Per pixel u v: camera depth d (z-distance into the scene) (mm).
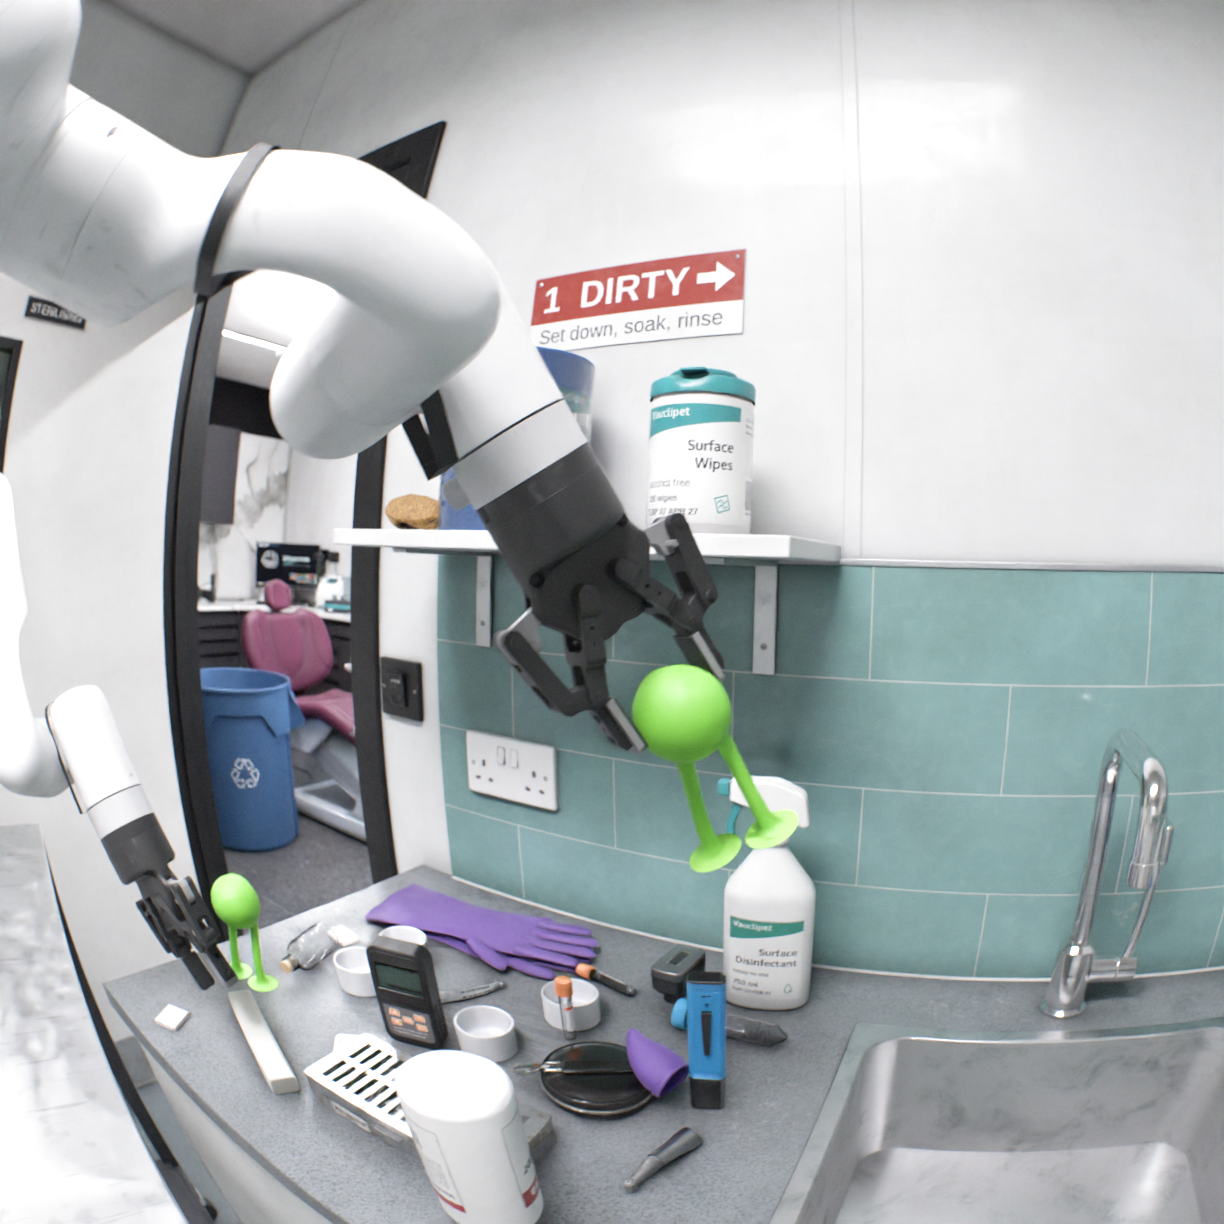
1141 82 694
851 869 763
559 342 904
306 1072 371
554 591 395
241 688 2896
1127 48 697
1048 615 717
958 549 754
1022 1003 643
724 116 856
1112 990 634
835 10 817
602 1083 474
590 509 385
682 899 819
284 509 5388
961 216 763
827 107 815
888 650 764
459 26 1039
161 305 1147
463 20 1038
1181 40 672
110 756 400
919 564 757
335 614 4480
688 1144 413
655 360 864
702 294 848
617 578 414
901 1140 580
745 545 593
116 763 404
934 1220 448
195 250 188
